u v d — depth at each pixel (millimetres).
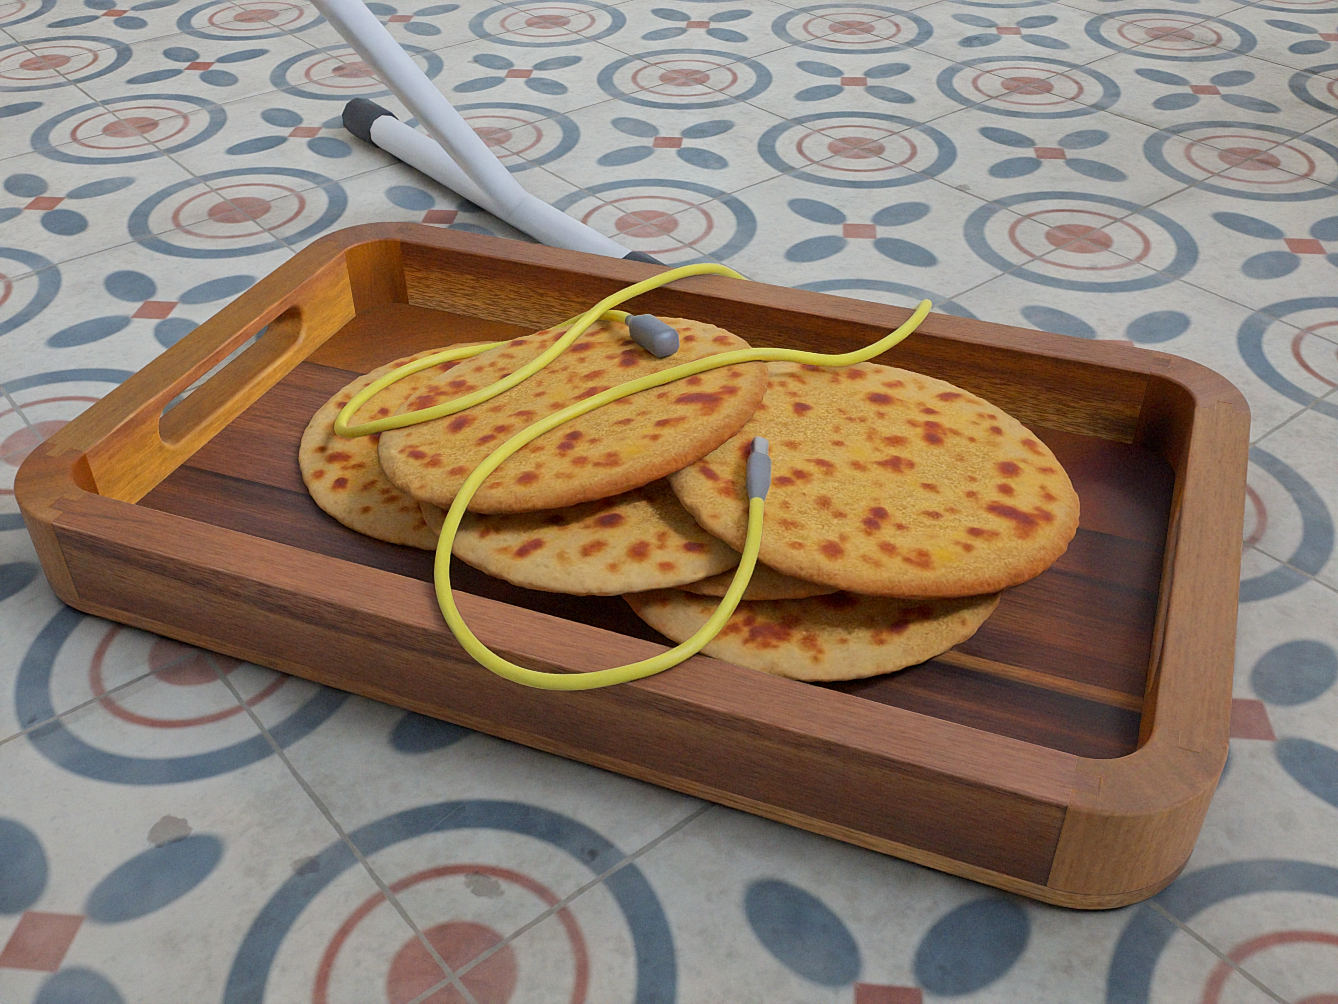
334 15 714
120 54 1165
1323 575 580
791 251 840
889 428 577
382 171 950
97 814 482
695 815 478
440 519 547
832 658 500
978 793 424
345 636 505
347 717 520
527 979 426
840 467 548
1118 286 797
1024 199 898
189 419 651
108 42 1192
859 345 668
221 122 1031
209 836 474
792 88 1075
